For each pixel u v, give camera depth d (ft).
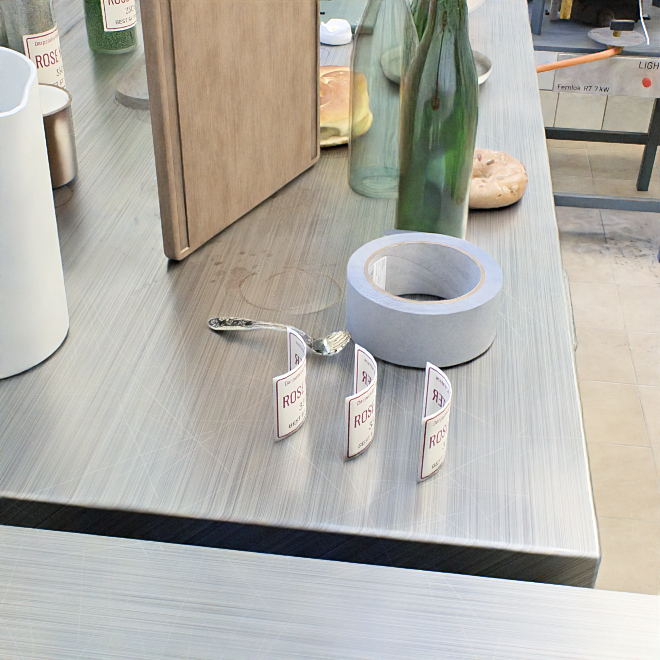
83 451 1.934
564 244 8.282
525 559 1.749
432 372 1.919
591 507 1.821
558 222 8.604
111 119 3.313
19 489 1.844
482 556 1.759
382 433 1.988
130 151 3.102
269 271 2.506
